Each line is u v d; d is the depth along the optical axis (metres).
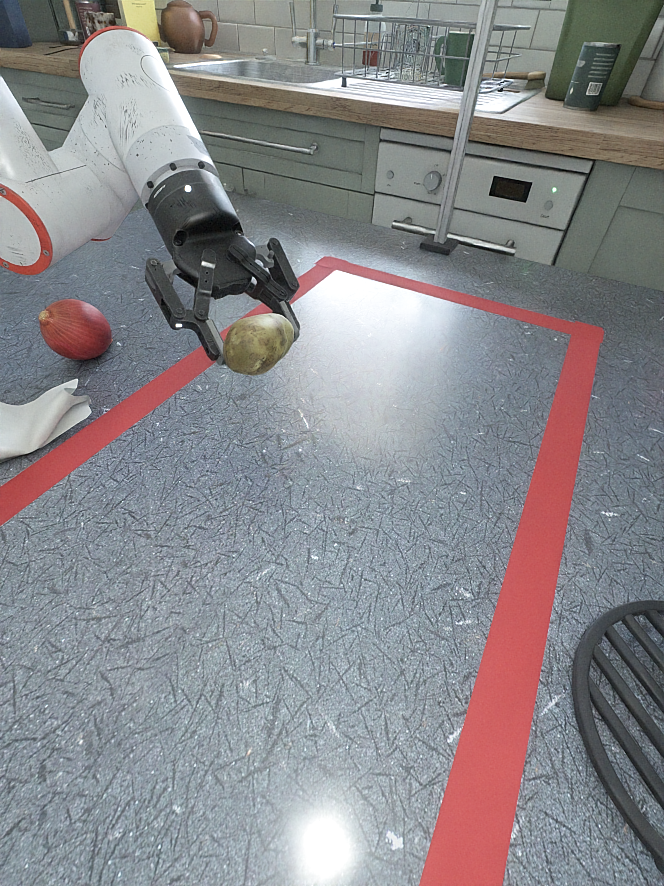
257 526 0.385
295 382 0.532
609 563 0.375
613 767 0.272
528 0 1.139
